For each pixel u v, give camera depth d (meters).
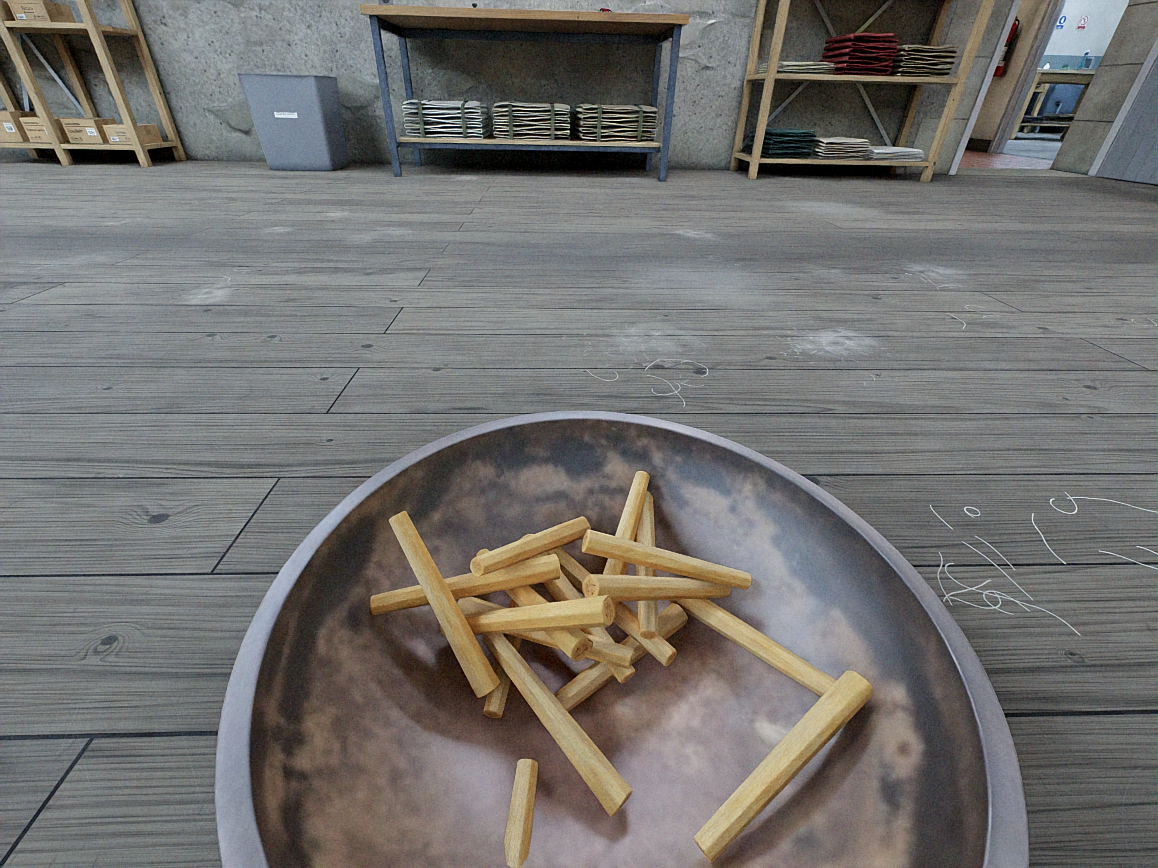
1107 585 0.541
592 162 3.643
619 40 3.193
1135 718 0.424
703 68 3.364
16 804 0.357
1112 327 1.183
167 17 3.136
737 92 3.442
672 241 1.811
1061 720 0.421
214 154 3.541
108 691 0.425
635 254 1.650
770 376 0.937
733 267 1.545
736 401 0.857
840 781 0.322
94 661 0.447
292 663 0.328
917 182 3.331
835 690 0.342
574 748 0.349
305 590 0.359
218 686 0.431
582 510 0.529
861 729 0.339
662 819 0.335
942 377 0.948
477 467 0.502
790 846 0.302
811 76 3.016
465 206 2.297
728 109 3.494
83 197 2.294
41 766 0.378
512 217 2.111
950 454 0.739
